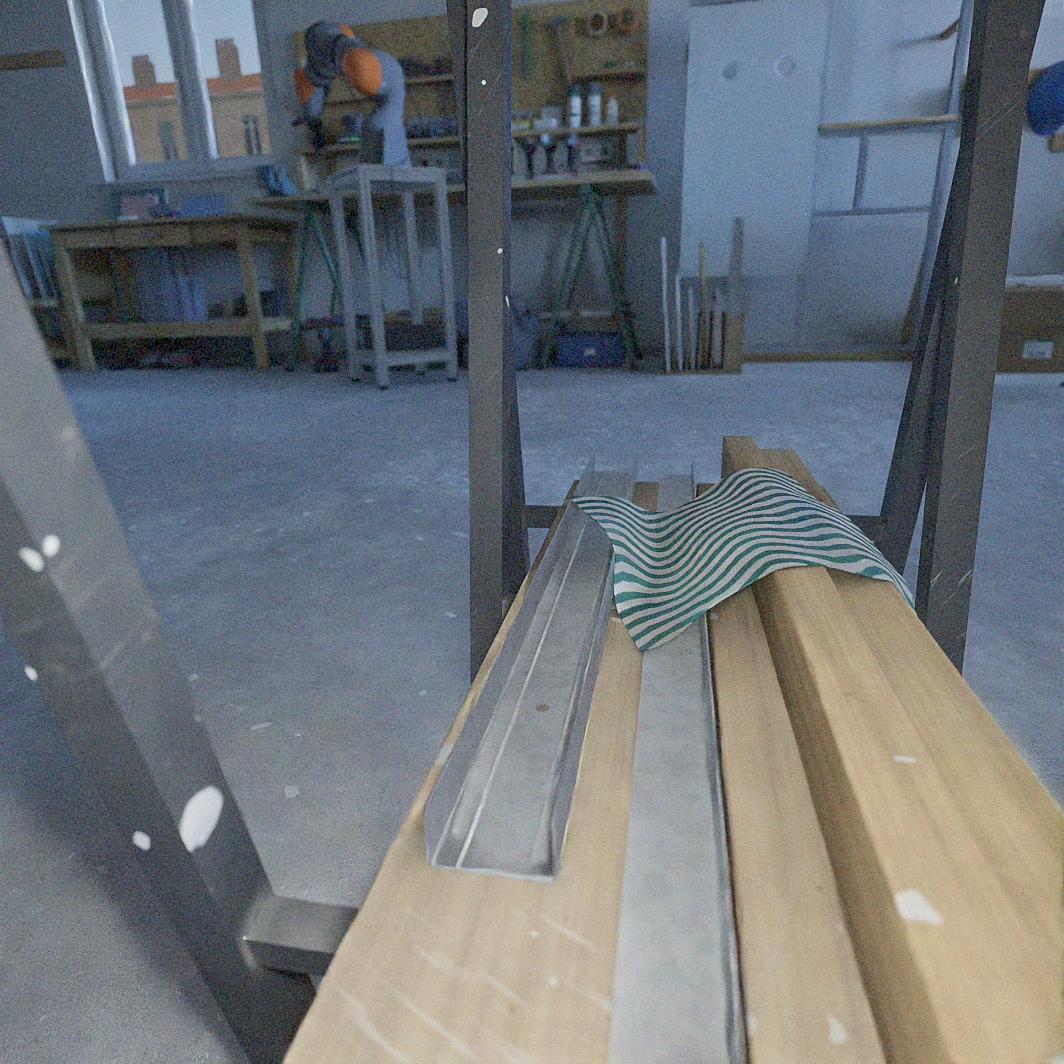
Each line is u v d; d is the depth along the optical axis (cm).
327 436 215.1
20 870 56.3
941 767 26.0
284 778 65.8
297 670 84.3
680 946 22.7
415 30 362.9
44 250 409.9
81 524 18.4
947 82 330.4
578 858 26.4
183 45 400.1
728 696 36.2
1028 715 71.4
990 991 16.5
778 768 30.8
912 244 355.4
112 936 50.2
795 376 306.0
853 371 315.2
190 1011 44.8
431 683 80.6
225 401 289.0
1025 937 17.8
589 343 355.1
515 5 354.4
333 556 119.5
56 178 433.4
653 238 378.2
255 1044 30.6
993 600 96.1
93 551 18.9
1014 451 172.0
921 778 23.4
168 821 22.6
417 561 116.1
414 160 388.8
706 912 23.9
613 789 29.9
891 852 20.5
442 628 93.4
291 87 388.6
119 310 455.3
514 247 393.9
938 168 322.1
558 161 374.6
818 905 24.1
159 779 21.7
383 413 250.4
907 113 337.5
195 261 433.8
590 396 271.9
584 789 29.9
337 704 77.2
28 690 81.9
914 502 64.9
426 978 22.0
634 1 340.0
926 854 20.4
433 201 366.0
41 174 434.5
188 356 428.0
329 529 132.8
